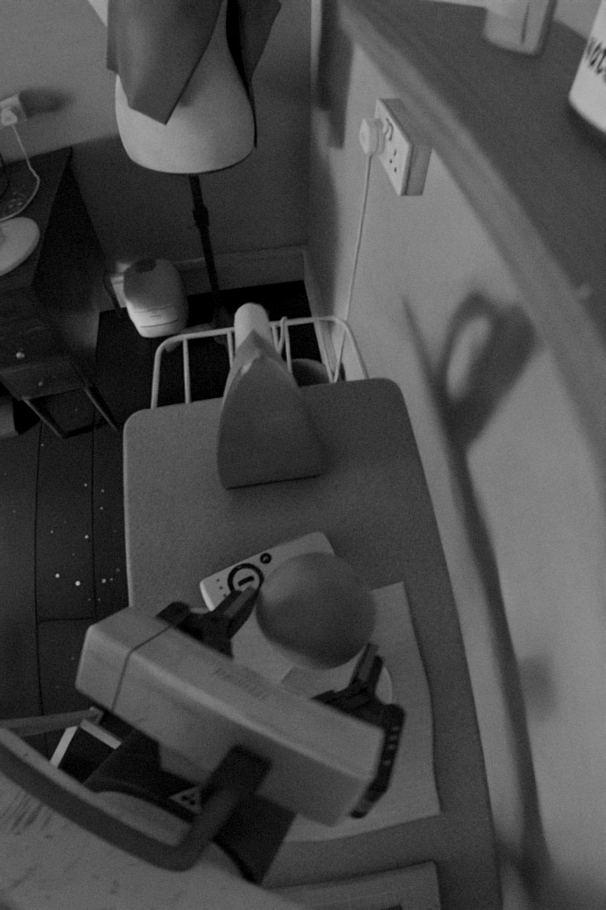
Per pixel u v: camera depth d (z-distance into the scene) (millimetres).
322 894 399
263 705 128
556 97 164
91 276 1393
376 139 589
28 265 940
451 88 159
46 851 79
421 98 166
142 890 79
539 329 130
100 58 940
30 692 1283
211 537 581
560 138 146
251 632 536
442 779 465
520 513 490
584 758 366
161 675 126
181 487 606
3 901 73
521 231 127
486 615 608
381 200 778
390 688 505
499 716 574
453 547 715
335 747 120
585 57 122
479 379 548
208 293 1862
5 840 77
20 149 1126
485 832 435
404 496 598
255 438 468
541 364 408
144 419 644
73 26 833
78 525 1497
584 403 114
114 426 1596
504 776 554
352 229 1026
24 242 939
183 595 553
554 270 116
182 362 1733
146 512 593
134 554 572
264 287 1869
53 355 1185
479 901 398
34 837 81
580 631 384
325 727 128
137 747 151
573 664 395
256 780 109
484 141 141
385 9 209
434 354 682
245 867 126
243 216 1567
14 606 1389
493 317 483
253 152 1330
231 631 267
